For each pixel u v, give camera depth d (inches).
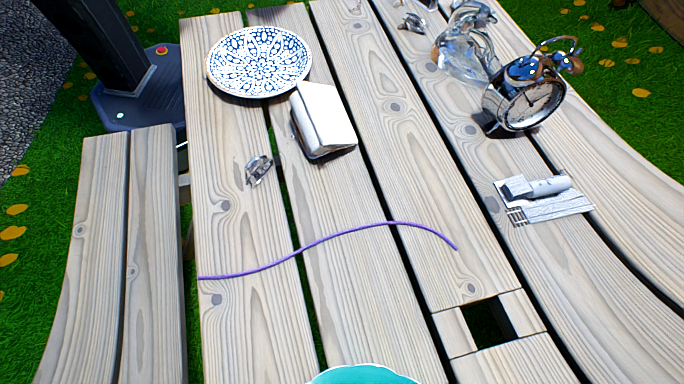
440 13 32.09
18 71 67.60
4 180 55.79
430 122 24.68
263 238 19.99
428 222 20.67
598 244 20.06
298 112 21.67
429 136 24.03
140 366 27.15
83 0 42.28
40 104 63.89
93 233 32.74
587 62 71.62
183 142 51.55
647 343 17.65
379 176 22.30
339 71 27.26
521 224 20.60
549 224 20.66
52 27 74.34
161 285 30.33
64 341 28.17
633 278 19.14
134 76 51.23
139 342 28.00
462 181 22.17
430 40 29.27
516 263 19.56
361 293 18.48
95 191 35.05
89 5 42.95
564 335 17.55
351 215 20.84
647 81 68.29
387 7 31.59
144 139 38.50
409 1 32.11
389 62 27.85
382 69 27.43
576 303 18.35
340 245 19.85
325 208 21.06
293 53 27.57
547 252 19.76
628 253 19.84
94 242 32.29
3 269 48.90
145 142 38.29
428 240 20.08
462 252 19.73
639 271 19.48
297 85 21.34
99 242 32.29
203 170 22.34
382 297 18.39
